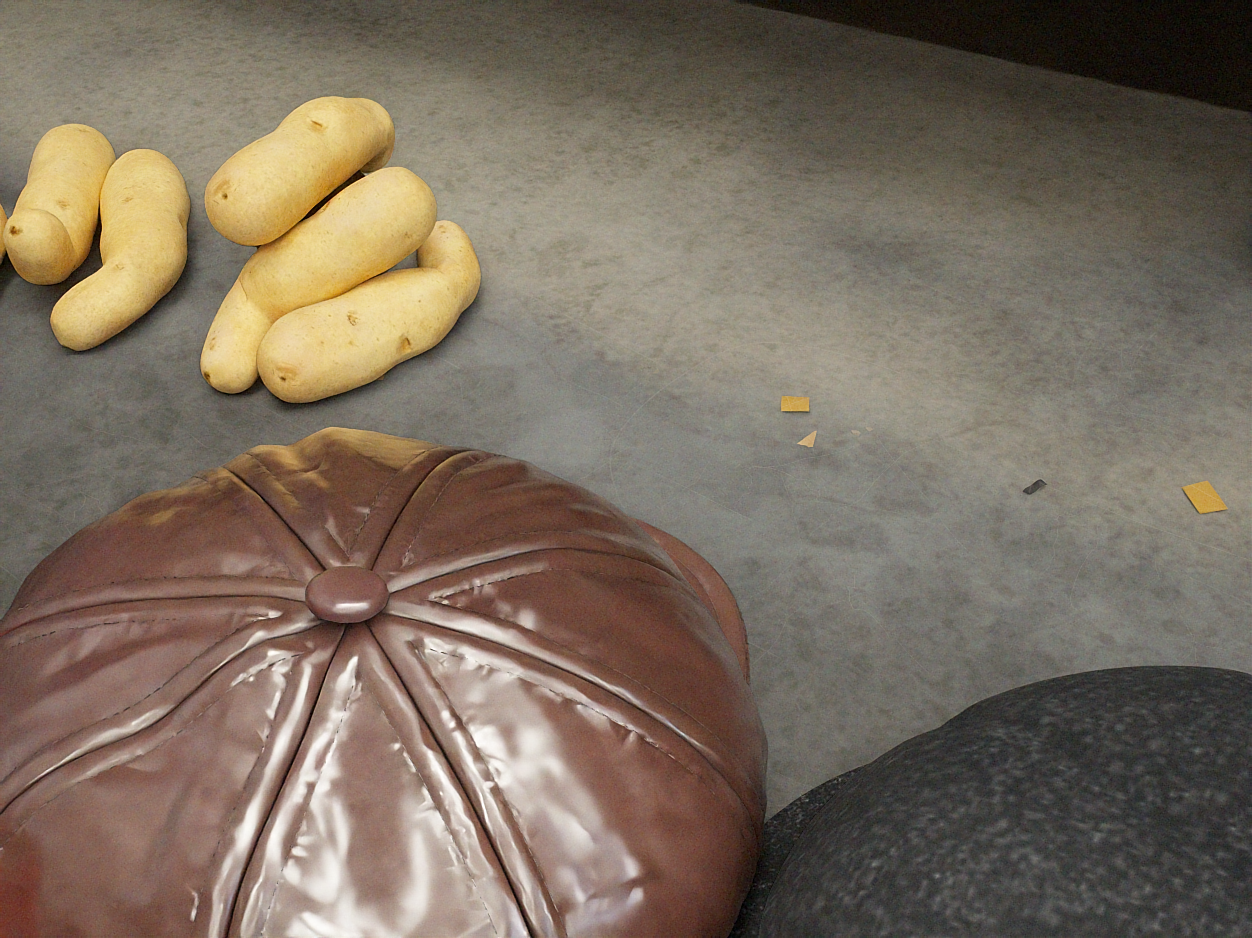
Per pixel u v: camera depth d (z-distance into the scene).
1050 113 0.863
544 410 0.709
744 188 0.822
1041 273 0.768
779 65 0.903
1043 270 0.770
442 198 0.822
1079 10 0.936
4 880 0.463
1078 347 0.730
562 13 0.948
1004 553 0.644
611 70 0.903
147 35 0.940
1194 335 0.734
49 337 0.751
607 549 0.535
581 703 0.483
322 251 0.706
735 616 0.617
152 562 0.522
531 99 0.884
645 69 0.903
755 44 0.919
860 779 0.500
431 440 0.697
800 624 0.621
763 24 0.934
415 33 0.936
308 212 0.738
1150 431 0.691
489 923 0.447
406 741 0.467
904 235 0.792
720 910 0.486
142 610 0.505
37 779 0.470
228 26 0.946
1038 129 0.853
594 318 0.753
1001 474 0.675
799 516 0.661
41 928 0.453
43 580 0.541
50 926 0.452
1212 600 0.625
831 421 0.700
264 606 0.494
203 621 0.495
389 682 0.478
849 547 0.649
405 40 0.931
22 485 0.684
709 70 0.901
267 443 0.698
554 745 0.472
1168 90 0.875
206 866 0.444
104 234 0.759
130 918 0.446
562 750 0.472
